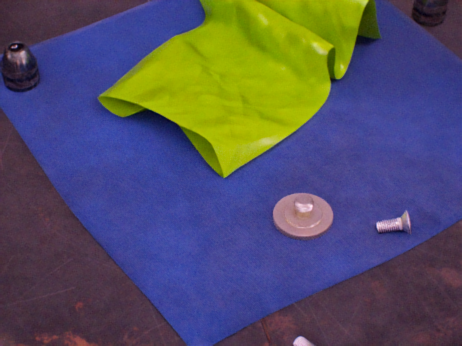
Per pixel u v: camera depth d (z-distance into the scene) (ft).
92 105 1.969
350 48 2.006
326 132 1.920
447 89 2.004
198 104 1.891
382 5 2.190
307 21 2.021
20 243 1.734
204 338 1.599
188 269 1.693
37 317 1.629
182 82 1.934
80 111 1.957
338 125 1.933
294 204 1.741
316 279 1.680
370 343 1.597
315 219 1.750
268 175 1.842
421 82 2.018
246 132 1.861
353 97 1.988
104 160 1.867
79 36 2.114
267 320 1.626
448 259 1.713
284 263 1.702
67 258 1.712
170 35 2.118
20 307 1.643
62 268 1.697
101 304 1.647
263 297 1.654
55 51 2.080
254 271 1.691
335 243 1.733
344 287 1.671
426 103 1.976
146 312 1.636
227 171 1.827
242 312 1.633
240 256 1.712
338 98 1.985
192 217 1.772
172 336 1.604
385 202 1.798
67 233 1.750
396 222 1.733
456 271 1.696
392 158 1.873
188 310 1.636
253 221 1.766
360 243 1.733
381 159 1.871
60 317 1.629
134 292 1.663
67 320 1.625
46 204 1.795
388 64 2.056
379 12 2.173
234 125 1.856
